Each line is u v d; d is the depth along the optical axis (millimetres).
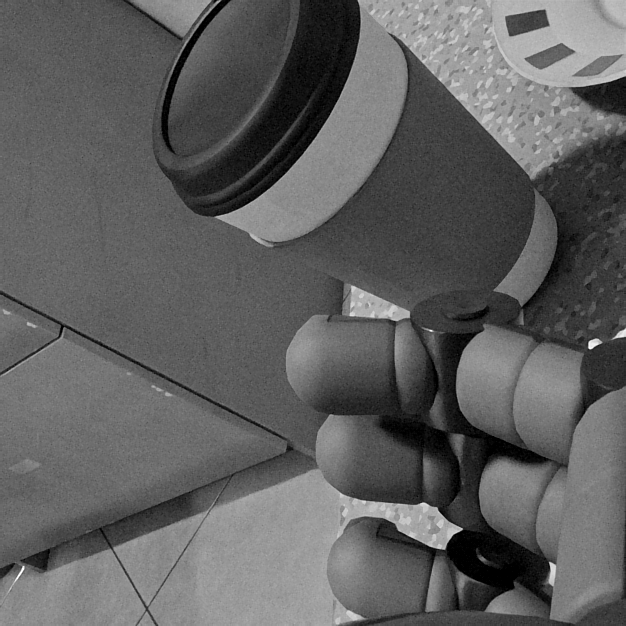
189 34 309
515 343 116
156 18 1909
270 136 268
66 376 1634
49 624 2260
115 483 1913
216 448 1765
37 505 2027
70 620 2206
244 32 290
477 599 133
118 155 1734
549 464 125
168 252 1730
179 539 2037
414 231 293
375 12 459
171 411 1683
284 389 1788
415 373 124
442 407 125
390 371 124
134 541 2148
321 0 273
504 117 369
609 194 320
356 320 128
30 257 1558
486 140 306
